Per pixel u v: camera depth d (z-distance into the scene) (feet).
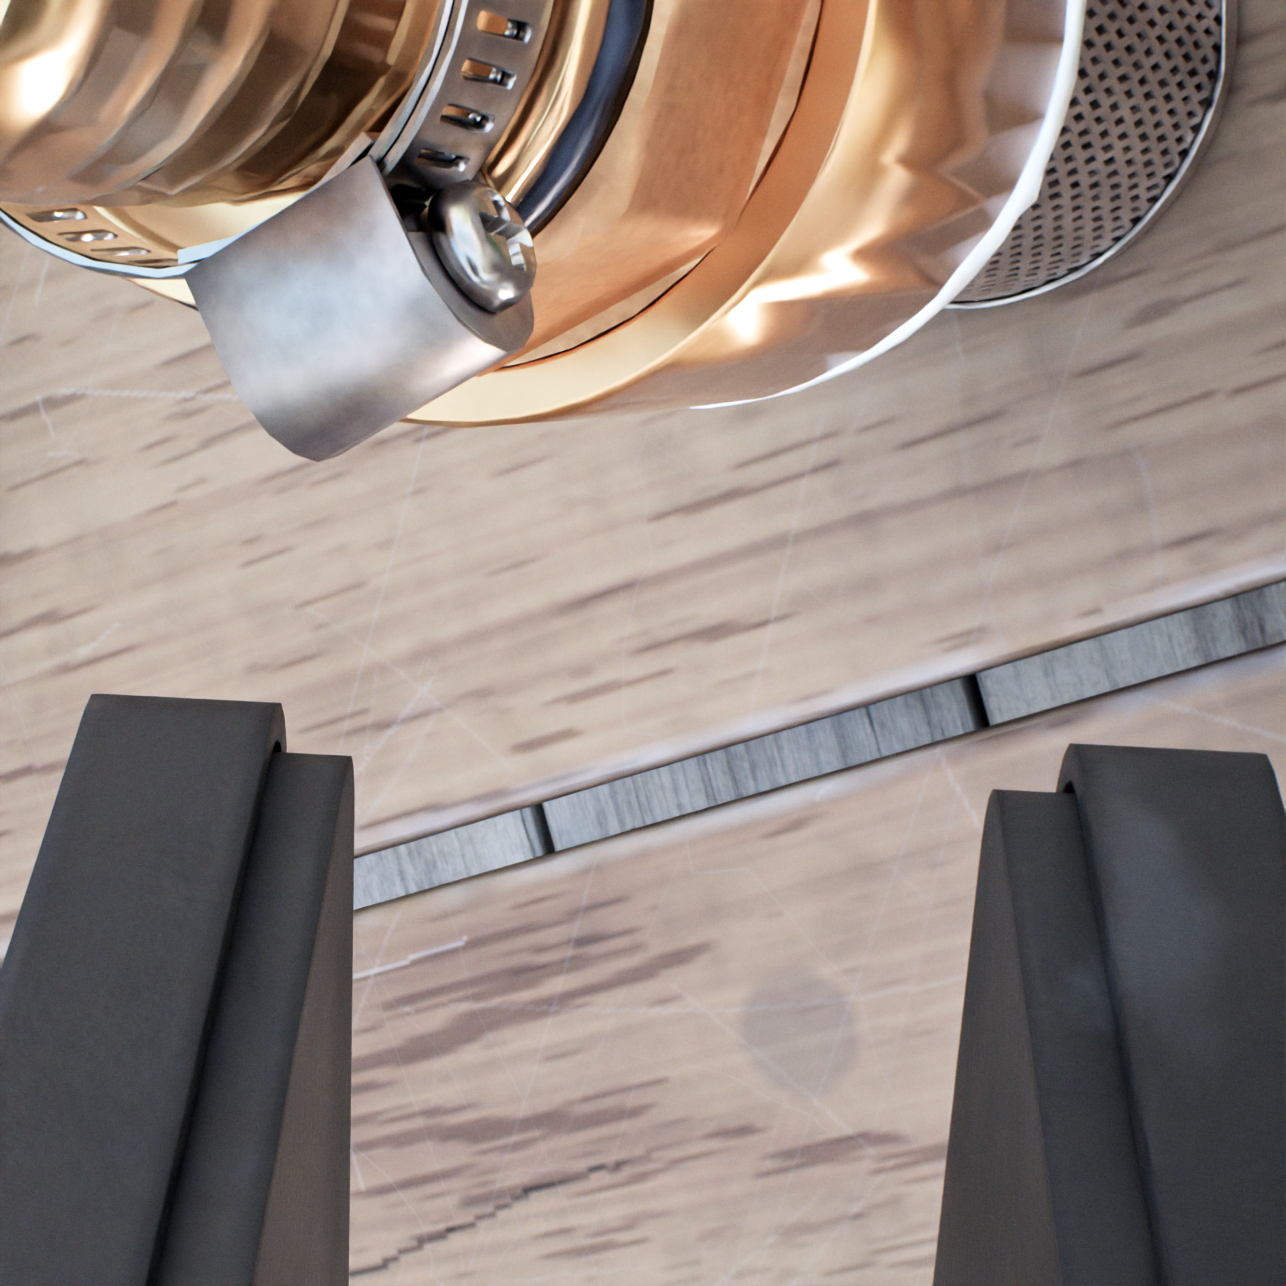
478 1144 0.916
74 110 0.473
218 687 0.938
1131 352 0.807
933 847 0.845
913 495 0.836
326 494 0.915
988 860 0.321
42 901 0.290
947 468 0.831
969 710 3.433
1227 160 0.791
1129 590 0.814
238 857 0.296
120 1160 0.259
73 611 0.958
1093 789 0.308
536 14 0.525
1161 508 0.808
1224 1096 0.269
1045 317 0.815
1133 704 0.818
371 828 0.921
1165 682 0.816
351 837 0.329
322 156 0.539
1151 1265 0.257
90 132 0.478
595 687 0.884
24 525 0.962
